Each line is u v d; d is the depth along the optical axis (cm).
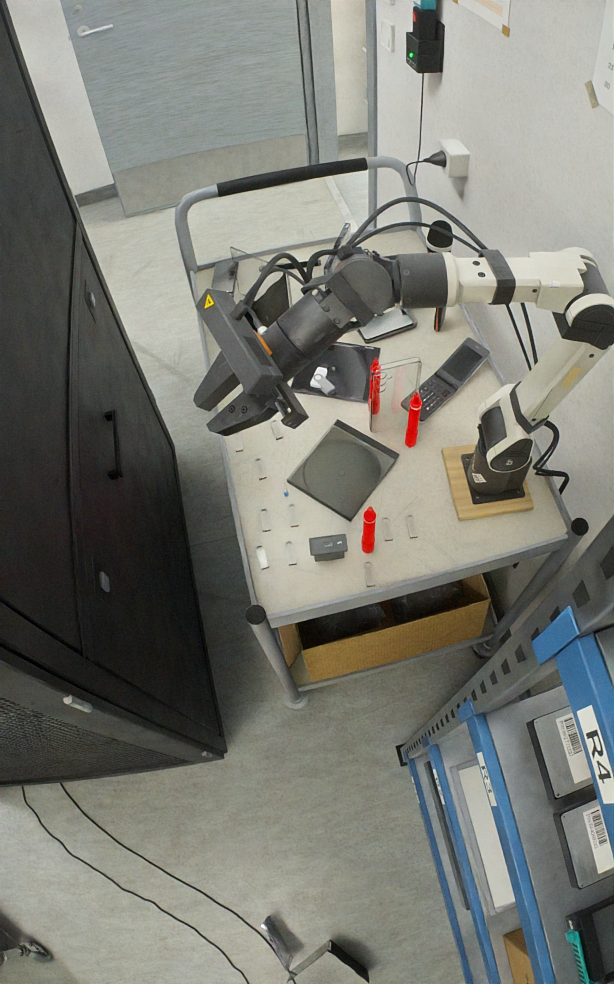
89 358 107.0
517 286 58.0
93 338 112.9
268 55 208.8
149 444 151.9
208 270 126.7
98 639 77.4
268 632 90.9
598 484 95.3
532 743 63.4
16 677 52.8
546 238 90.7
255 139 245.3
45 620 61.5
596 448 93.5
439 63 102.6
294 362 62.5
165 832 142.5
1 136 70.2
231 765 151.4
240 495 99.4
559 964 49.2
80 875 136.0
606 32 53.9
